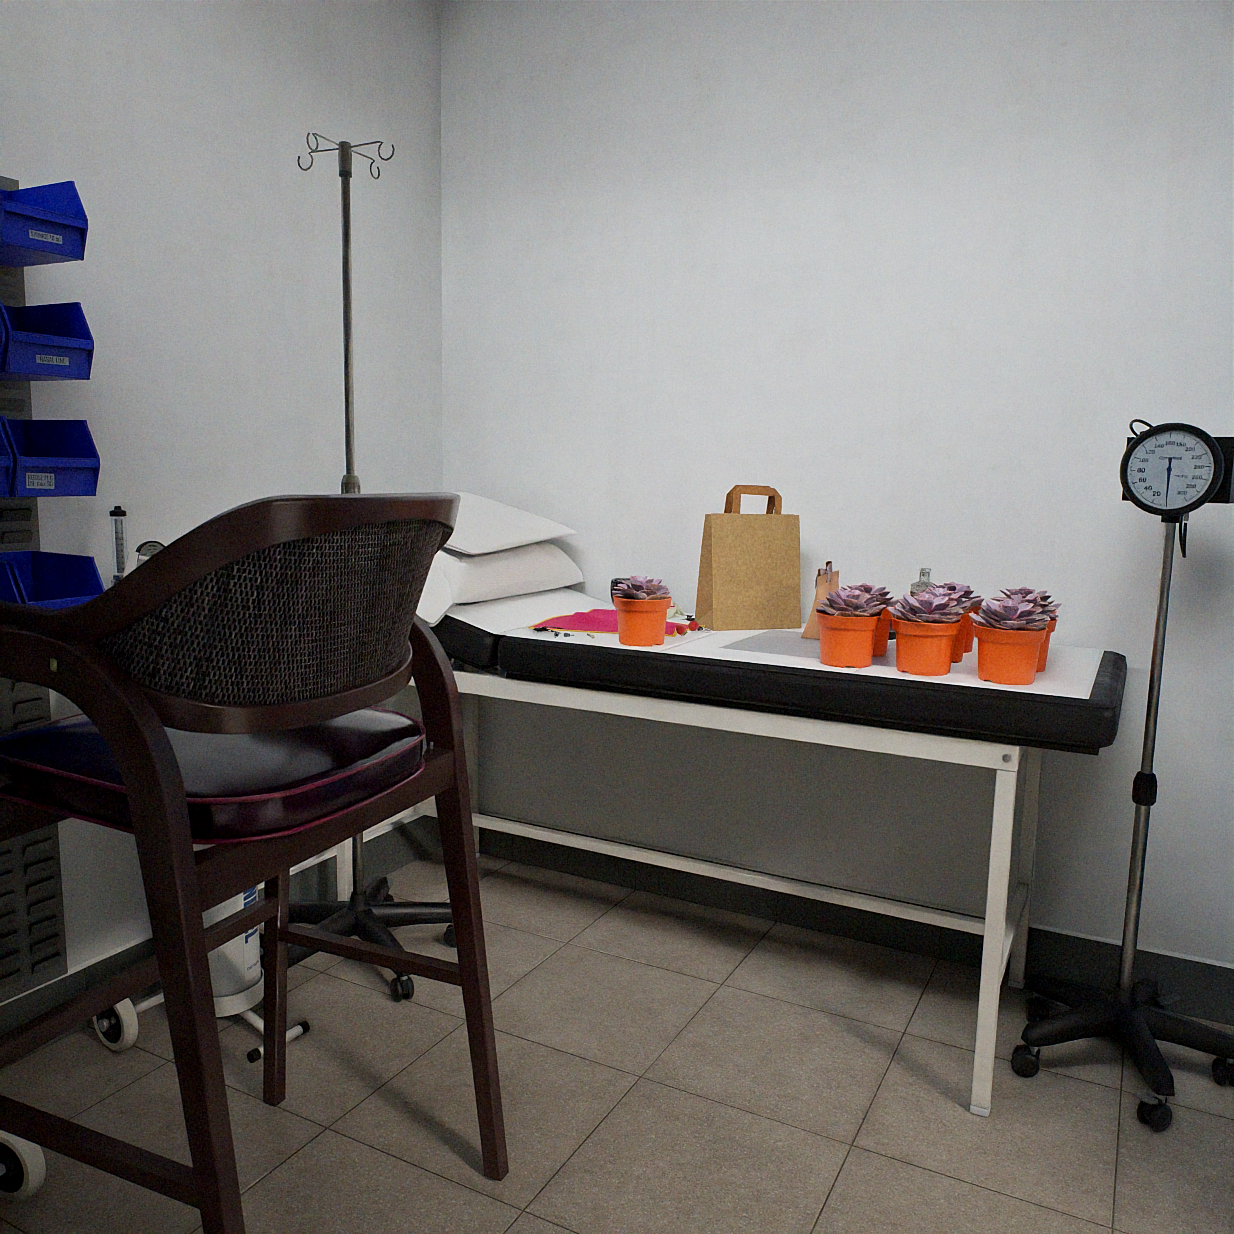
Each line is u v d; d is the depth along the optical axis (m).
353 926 2.232
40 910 1.864
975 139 2.102
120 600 1.046
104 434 1.923
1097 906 2.167
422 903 2.321
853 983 2.219
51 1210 1.493
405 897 2.623
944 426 2.199
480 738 2.892
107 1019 1.891
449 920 2.324
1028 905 2.177
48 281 1.802
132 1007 1.883
